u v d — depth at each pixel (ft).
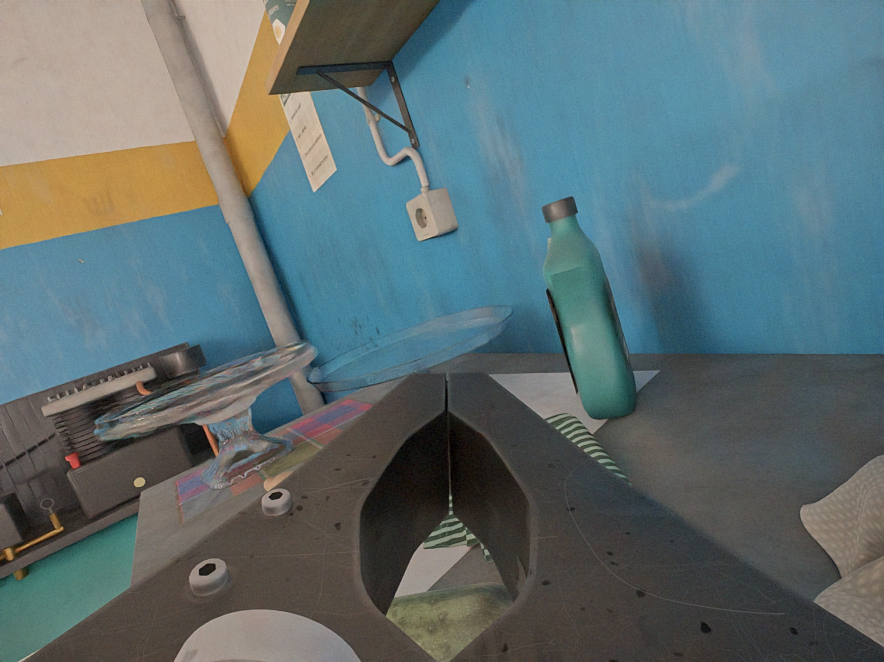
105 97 5.795
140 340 5.856
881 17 1.208
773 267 1.608
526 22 2.051
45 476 5.138
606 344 1.552
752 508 0.996
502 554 0.271
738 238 1.665
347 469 0.249
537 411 1.892
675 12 1.578
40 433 5.134
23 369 5.261
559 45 1.962
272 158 5.263
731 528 0.961
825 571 0.799
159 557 1.725
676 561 0.180
